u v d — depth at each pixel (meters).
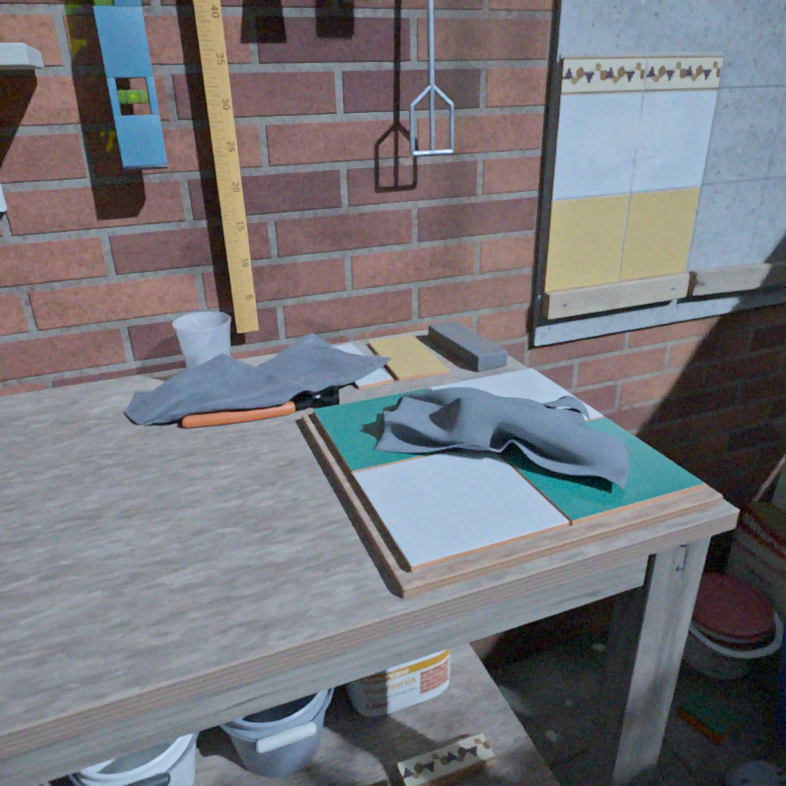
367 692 1.107
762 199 1.221
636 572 0.645
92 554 0.578
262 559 0.567
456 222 1.027
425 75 0.919
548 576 0.554
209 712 0.515
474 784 1.026
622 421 1.341
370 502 0.607
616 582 0.640
